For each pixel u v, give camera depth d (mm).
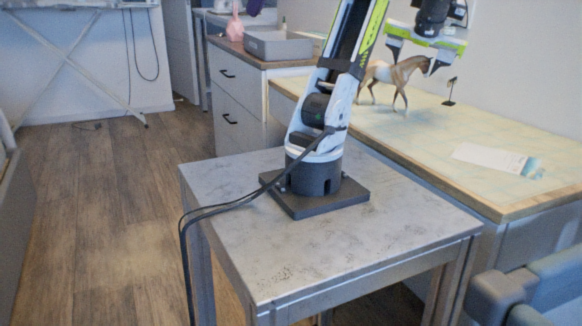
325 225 566
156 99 3367
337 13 617
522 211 606
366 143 878
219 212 587
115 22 3006
